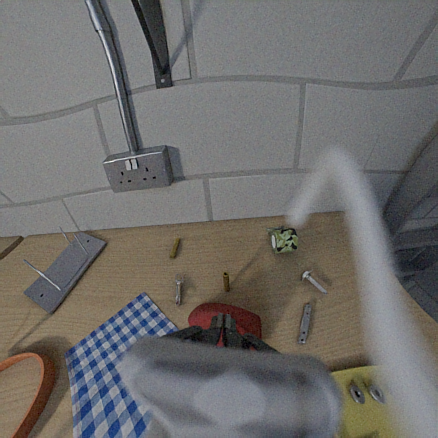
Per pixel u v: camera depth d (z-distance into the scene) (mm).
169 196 508
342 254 436
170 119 379
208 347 72
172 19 249
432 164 367
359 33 268
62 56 271
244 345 178
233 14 249
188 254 480
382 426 203
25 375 268
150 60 290
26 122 338
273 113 377
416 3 255
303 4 244
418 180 399
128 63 288
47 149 382
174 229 550
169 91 338
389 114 356
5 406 245
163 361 60
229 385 55
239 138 415
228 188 500
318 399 52
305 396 53
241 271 433
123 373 57
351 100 341
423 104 344
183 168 458
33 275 435
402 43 280
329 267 414
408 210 434
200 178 480
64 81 294
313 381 55
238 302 377
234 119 386
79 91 309
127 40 263
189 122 386
